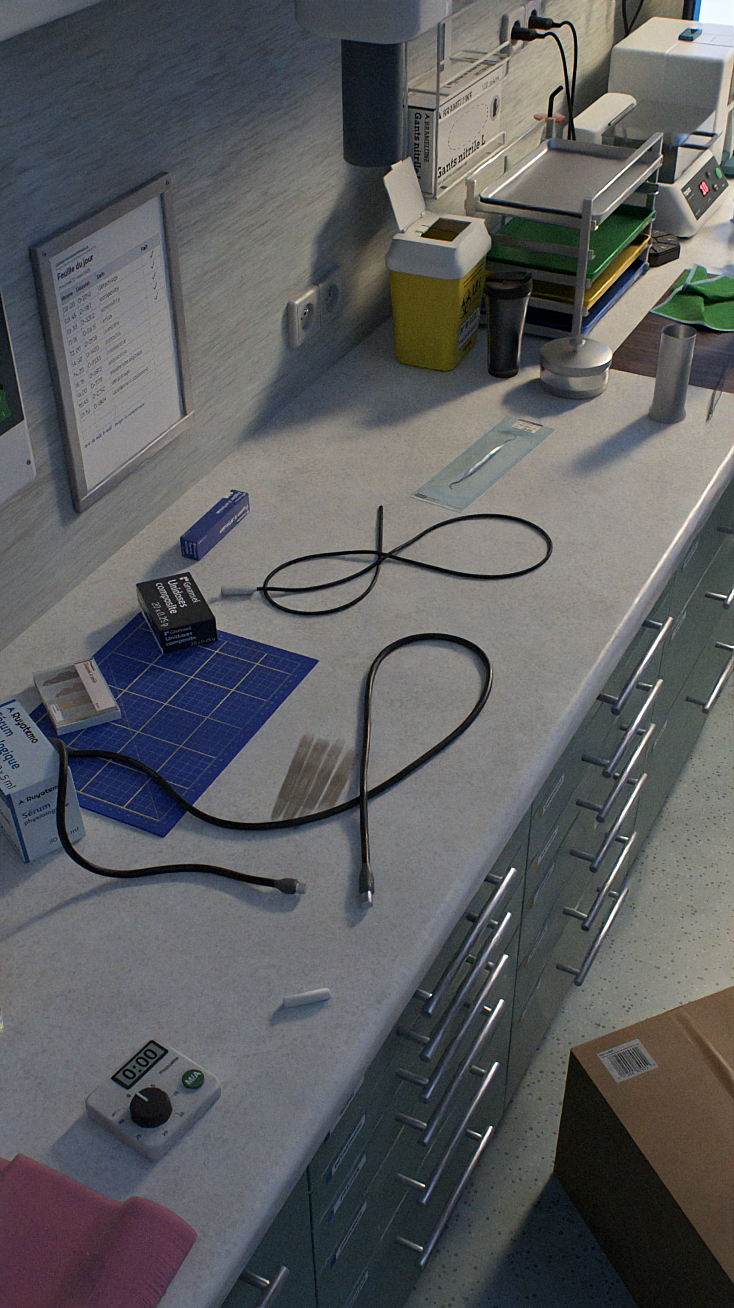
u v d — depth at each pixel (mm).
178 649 1561
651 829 2538
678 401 1931
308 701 1497
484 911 1358
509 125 2423
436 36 2076
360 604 1630
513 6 2290
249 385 1890
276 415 1982
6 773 1278
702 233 2467
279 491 1825
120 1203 1029
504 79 2127
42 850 1321
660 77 2552
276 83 1729
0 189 1352
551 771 1595
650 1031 1839
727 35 2602
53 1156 1081
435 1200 1725
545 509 1782
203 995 1198
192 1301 992
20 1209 1033
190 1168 1072
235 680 1521
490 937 1421
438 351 2052
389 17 1428
